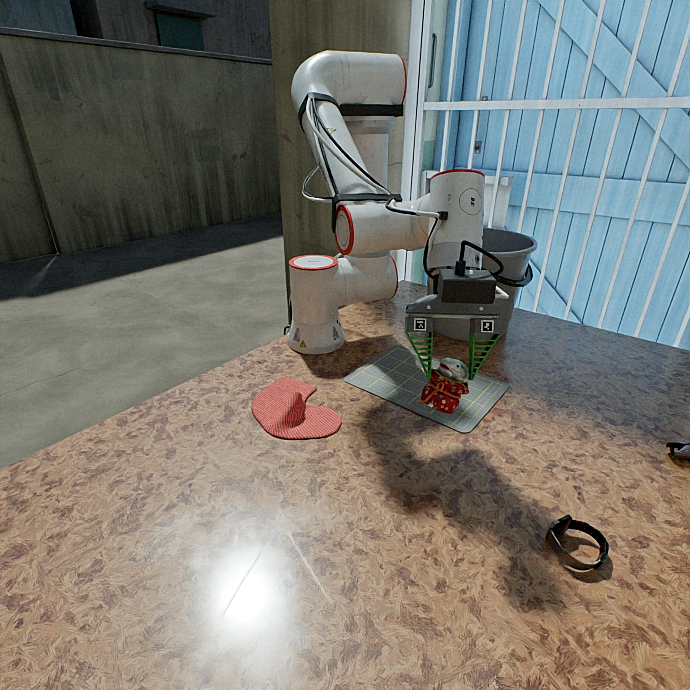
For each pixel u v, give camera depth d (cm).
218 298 346.7
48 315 316.2
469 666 46.1
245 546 59.0
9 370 247.4
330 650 47.5
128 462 73.3
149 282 380.0
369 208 68.2
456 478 70.2
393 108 91.3
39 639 48.4
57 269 411.9
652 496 67.0
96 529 61.4
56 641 48.2
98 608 51.5
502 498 66.6
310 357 105.6
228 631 49.2
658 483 69.4
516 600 52.5
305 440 78.4
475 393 91.5
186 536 60.4
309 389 92.3
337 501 66.0
